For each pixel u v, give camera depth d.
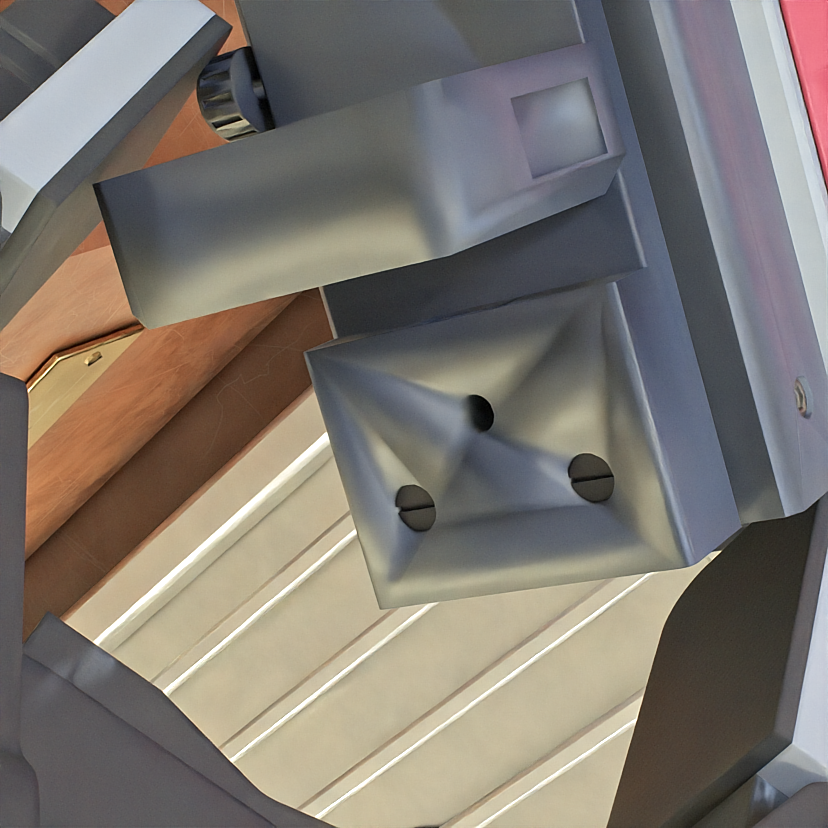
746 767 0.144
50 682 0.108
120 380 0.409
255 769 0.492
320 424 0.430
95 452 0.453
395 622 0.435
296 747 0.484
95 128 0.143
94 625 0.478
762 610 0.161
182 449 0.481
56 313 0.337
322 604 0.468
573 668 0.439
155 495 0.489
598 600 0.408
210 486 0.449
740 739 0.147
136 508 0.493
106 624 0.476
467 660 0.452
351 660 0.443
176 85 0.153
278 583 0.448
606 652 0.434
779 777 0.144
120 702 0.111
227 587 0.481
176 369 0.433
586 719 0.441
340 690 0.473
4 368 0.346
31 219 0.136
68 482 0.462
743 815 0.142
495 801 0.435
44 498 0.460
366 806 0.478
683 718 0.161
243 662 0.485
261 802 0.112
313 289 0.450
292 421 0.433
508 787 0.432
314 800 0.460
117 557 0.501
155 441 0.485
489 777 0.458
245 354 0.465
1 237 0.136
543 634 0.417
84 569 0.507
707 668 0.163
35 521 0.476
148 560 0.464
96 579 0.506
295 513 0.465
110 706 0.111
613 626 0.431
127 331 0.372
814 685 0.148
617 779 0.441
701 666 0.165
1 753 0.094
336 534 0.436
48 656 0.110
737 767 0.145
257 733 0.463
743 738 0.146
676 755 0.156
